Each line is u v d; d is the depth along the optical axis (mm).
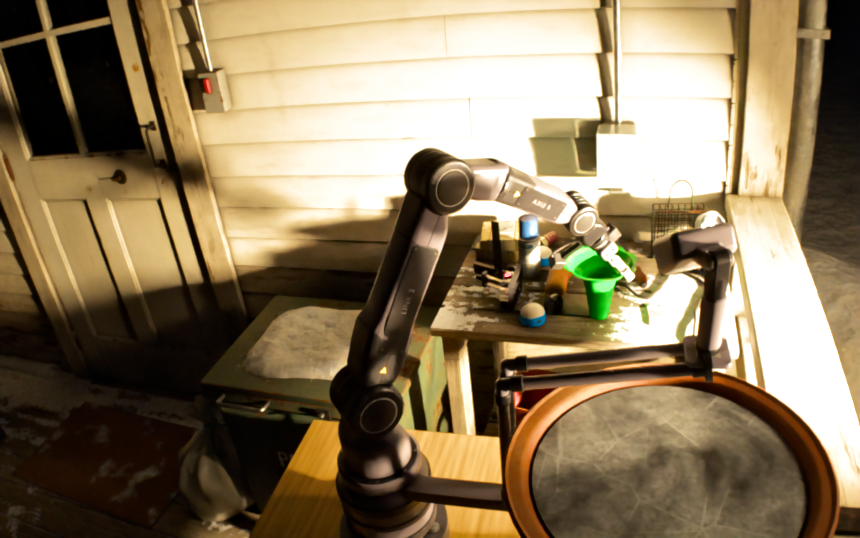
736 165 1515
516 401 1813
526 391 1847
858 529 693
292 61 1744
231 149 1961
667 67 1462
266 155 1930
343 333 1775
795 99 1414
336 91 1753
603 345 1341
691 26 1395
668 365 815
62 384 2789
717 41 1390
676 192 1607
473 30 1561
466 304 1523
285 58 1746
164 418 2513
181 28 1793
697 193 1590
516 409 1704
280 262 2117
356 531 1120
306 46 1713
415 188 930
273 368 1706
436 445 1415
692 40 1408
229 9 1723
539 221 1770
